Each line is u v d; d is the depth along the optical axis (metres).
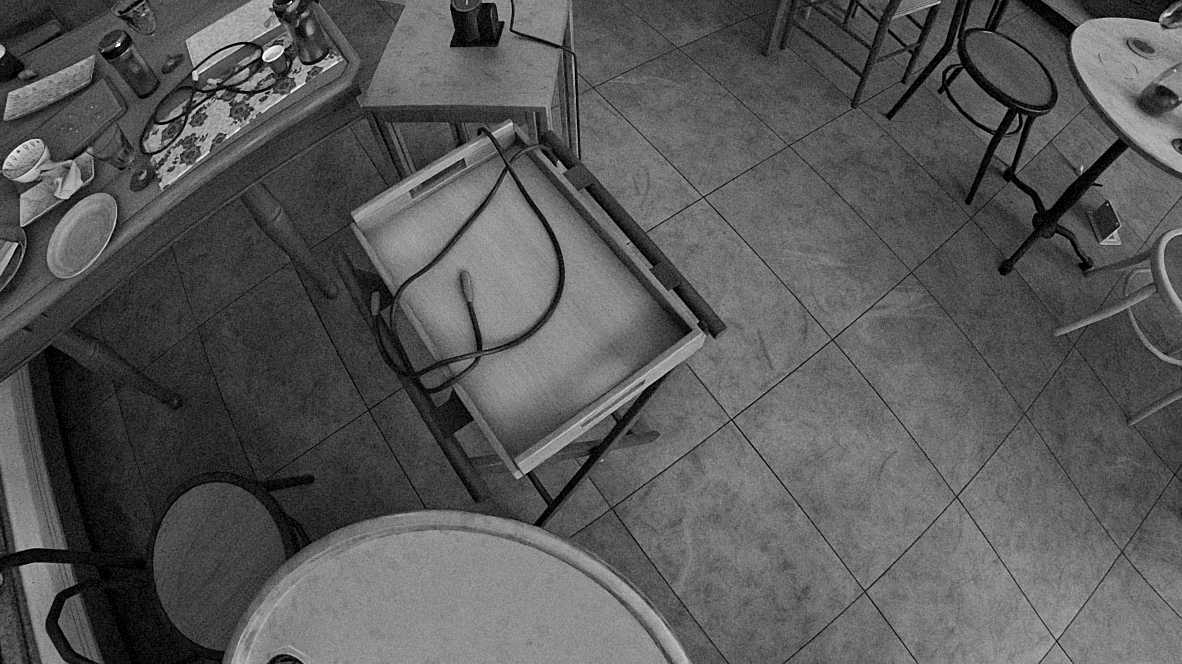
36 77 1.241
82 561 0.896
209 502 1.091
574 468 1.576
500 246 0.898
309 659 0.643
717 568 1.468
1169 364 1.632
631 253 0.854
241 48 1.196
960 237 1.835
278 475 1.573
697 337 0.779
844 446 1.579
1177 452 1.507
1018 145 1.843
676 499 1.540
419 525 0.692
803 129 2.007
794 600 1.427
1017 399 1.609
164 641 1.370
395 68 1.114
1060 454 1.531
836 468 1.556
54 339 1.075
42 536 1.128
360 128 2.047
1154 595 1.341
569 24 1.293
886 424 1.598
